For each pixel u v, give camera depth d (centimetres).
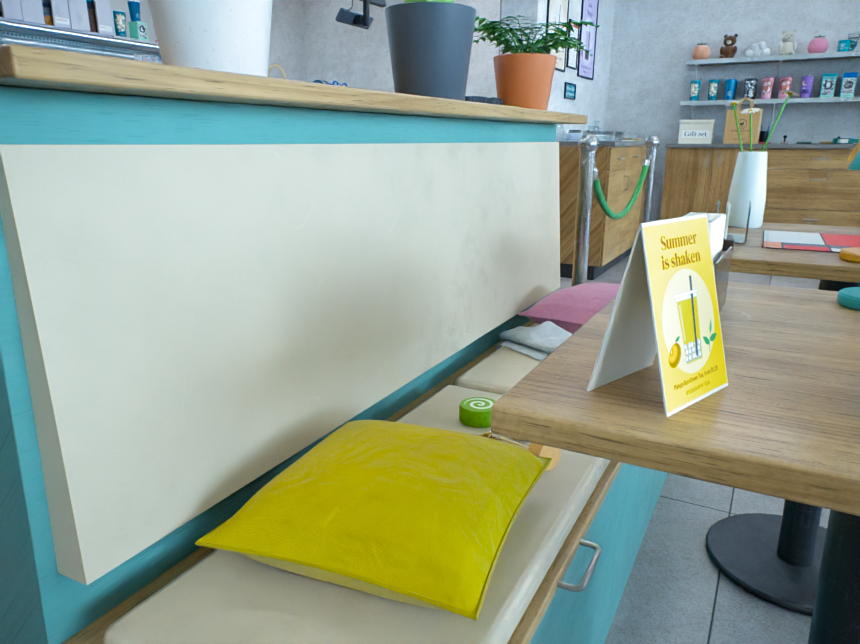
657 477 173.6
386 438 85.7
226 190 81.3
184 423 77.7
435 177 128.9
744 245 130.8
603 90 599.1
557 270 201.8
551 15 452.4
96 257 66.7
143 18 566.5
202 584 74.3
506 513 77.7
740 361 62.6
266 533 72.3
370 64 718.9
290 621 68.7
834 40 528.9
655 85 594.4
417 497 72.4
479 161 146.6
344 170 102.5
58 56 54.1
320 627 67.9
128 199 69.5
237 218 83.2
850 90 516.1
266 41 79.4
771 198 535.0
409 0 121.3
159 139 74.2
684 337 52.0
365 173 107.6
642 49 592.7
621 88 607.9
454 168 135.9
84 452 66.8
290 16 726.7
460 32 119.6
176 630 67.5
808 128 549.6
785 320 76.9
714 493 184.2
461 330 143.6
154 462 74.4
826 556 70.8
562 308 165.2
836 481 41.8
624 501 130.3
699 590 144.8
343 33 725.3
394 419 127.4
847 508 41.9
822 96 524.9
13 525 68.0
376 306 112.9
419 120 124.5
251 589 73.5
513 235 167.6
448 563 65.9
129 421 71.2
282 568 74.0
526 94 164.5
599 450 48.7
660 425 48.5
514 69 162.9
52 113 63.4
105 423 68.7
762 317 78.1
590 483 98.2
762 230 152.3
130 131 70.9
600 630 123.5
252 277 86.2
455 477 77.0
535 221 181.5
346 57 730.3
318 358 99.5
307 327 96.7
